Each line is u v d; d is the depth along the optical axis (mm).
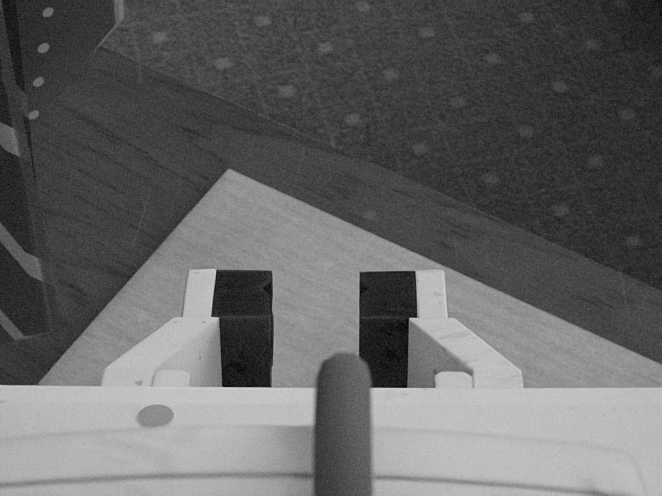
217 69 2033
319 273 704
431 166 1944
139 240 718
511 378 299
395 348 320
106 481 156
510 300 697
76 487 155
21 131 491
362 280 326
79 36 635
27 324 553
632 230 1891
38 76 638
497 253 718
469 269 712
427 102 2007
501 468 158
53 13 621
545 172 1942
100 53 787
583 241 1880
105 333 682
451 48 2064
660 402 280
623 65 2054
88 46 641
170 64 2037
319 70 2036
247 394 284
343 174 744
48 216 725
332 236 716
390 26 2086
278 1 2110
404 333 318
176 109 766
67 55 638
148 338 310
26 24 618
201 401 281
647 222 1899
